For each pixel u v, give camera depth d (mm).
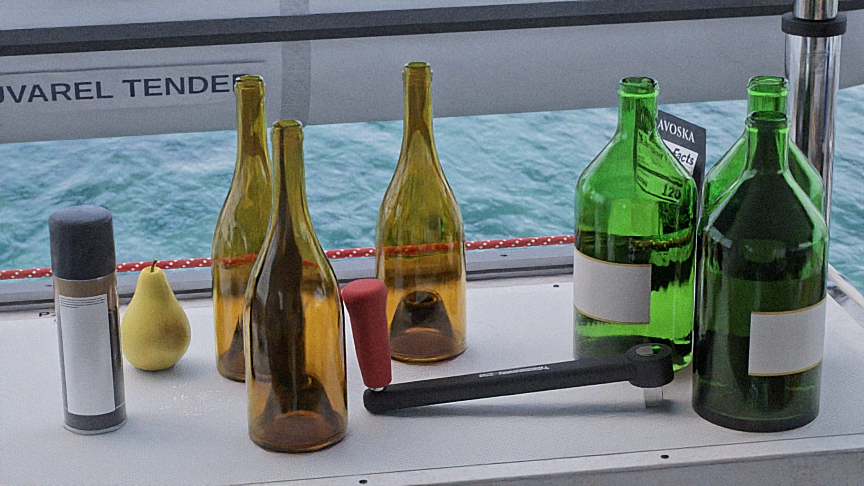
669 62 3062
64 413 1754
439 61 2986
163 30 2878
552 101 3112
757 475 1696
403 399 1771
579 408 1786
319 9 2922
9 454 1706
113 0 2872
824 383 1834
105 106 2941
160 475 1663
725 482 1693
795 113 2108
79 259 1688
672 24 3021
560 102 3120
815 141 2111
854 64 3137
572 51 3015
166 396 1822
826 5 2069
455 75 3013
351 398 1813
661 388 1779
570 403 1797
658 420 1759
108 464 1685
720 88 3142
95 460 1693
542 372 1770
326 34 2921
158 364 1864
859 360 1886
